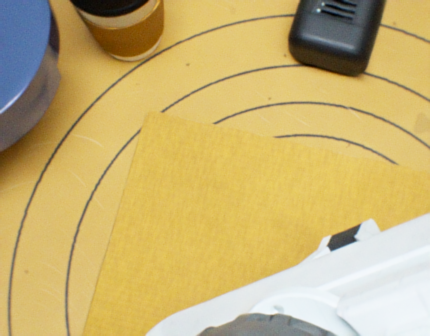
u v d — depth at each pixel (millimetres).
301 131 761
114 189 756
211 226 739
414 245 490
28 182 762
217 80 777
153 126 764
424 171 742
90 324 724
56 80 692
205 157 755
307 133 760
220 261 731
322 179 745
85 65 787
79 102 778
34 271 742
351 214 736
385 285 467
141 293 728
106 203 754
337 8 754
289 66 777
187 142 759
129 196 750
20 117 669
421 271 460
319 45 739
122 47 748
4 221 754
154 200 748
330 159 749
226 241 735
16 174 764
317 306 480
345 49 735
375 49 776
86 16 709
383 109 762
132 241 740
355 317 467
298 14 748
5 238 750
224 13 793
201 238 737
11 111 655
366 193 740
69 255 744
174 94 775
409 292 455
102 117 773
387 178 742
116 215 747
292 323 438
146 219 744
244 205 742
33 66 654
